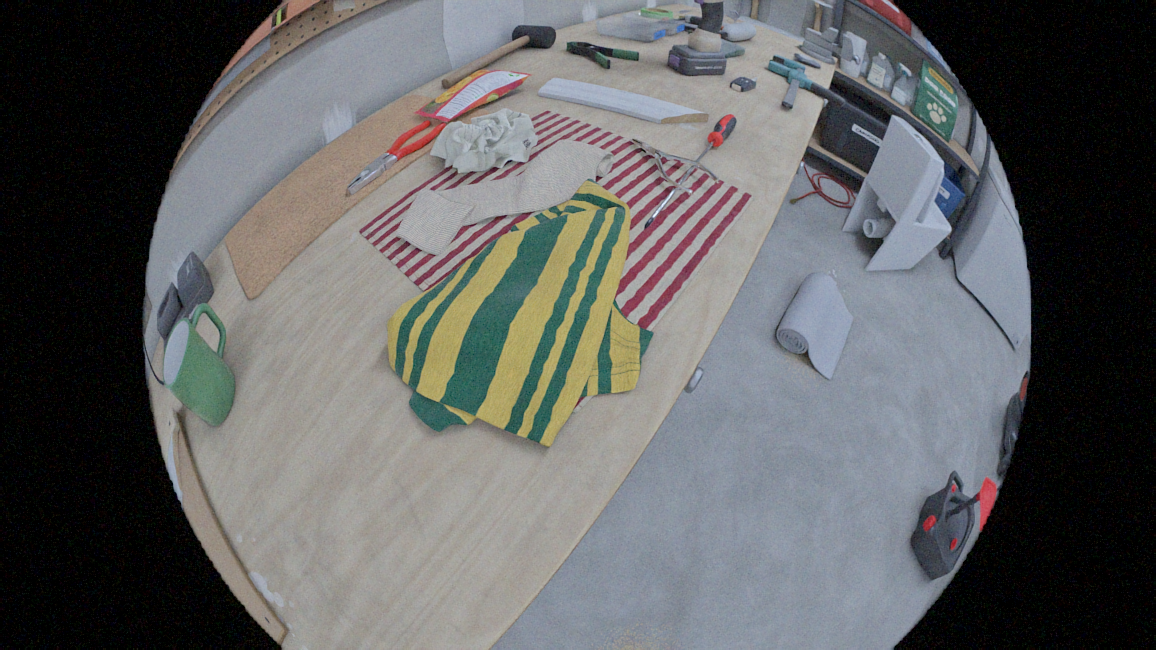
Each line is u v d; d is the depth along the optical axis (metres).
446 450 0.277
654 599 0.916
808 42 0.906
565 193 0.425
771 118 0.575
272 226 0.425
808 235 1.706
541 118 0.536
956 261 1.620
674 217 0.412
